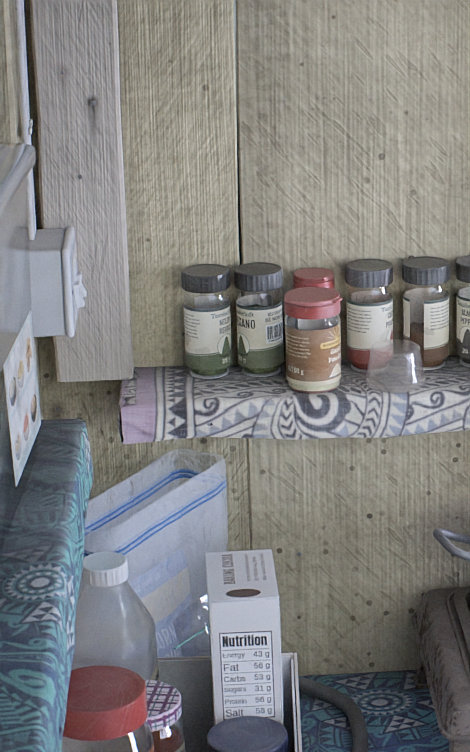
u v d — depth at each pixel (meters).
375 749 1.971
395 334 2.009
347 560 2.086
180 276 1.955
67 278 1.803
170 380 1.938
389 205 1.962
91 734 1.560
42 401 1.978
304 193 1.945
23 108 1.787
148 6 1.860
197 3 1.866
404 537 2.087
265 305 1.971
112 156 1.865
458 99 1.936
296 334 1.886
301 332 1.883
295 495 2.052
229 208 1.939
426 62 1.918
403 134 1.939
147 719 1.664
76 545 1.668
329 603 2.100
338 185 1.947
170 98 1.893
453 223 1.978
